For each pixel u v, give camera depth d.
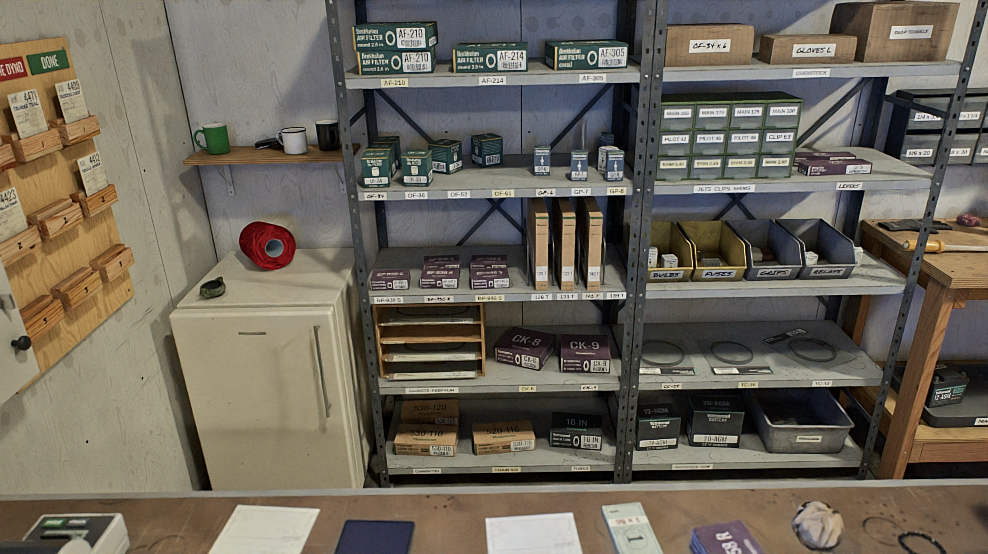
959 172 2.503
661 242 2.466
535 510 1.144
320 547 1.080
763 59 2.033
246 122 2.433
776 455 2.517
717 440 2.555
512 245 2.601
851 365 2.416
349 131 1.985
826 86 2.376
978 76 2.361
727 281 2.248
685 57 1.971
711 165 2.065
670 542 1.073
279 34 2.309
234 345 2.142
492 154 2.284
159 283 2.204
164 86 2.262
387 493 1.189
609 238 2.597
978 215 2.572
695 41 1.952
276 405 2.236
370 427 2.679
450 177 2.185
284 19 2.289
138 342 2.069
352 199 2.071
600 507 1.147
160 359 2.200
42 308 1.579
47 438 1.648
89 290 1.735
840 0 2.260
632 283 2.186
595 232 2.117
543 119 2.426
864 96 2.390
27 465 1.577
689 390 2.903
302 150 2.318
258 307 2.158
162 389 2.209
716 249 2.475
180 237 2.354
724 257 2.407
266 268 2.381
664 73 1.917
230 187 2.526
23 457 1.564
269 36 2.312
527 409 2.825
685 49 1.961
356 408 2.430
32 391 1.599
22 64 1.561
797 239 2.247
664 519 1.118
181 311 2.120
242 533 1.108
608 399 2.878
